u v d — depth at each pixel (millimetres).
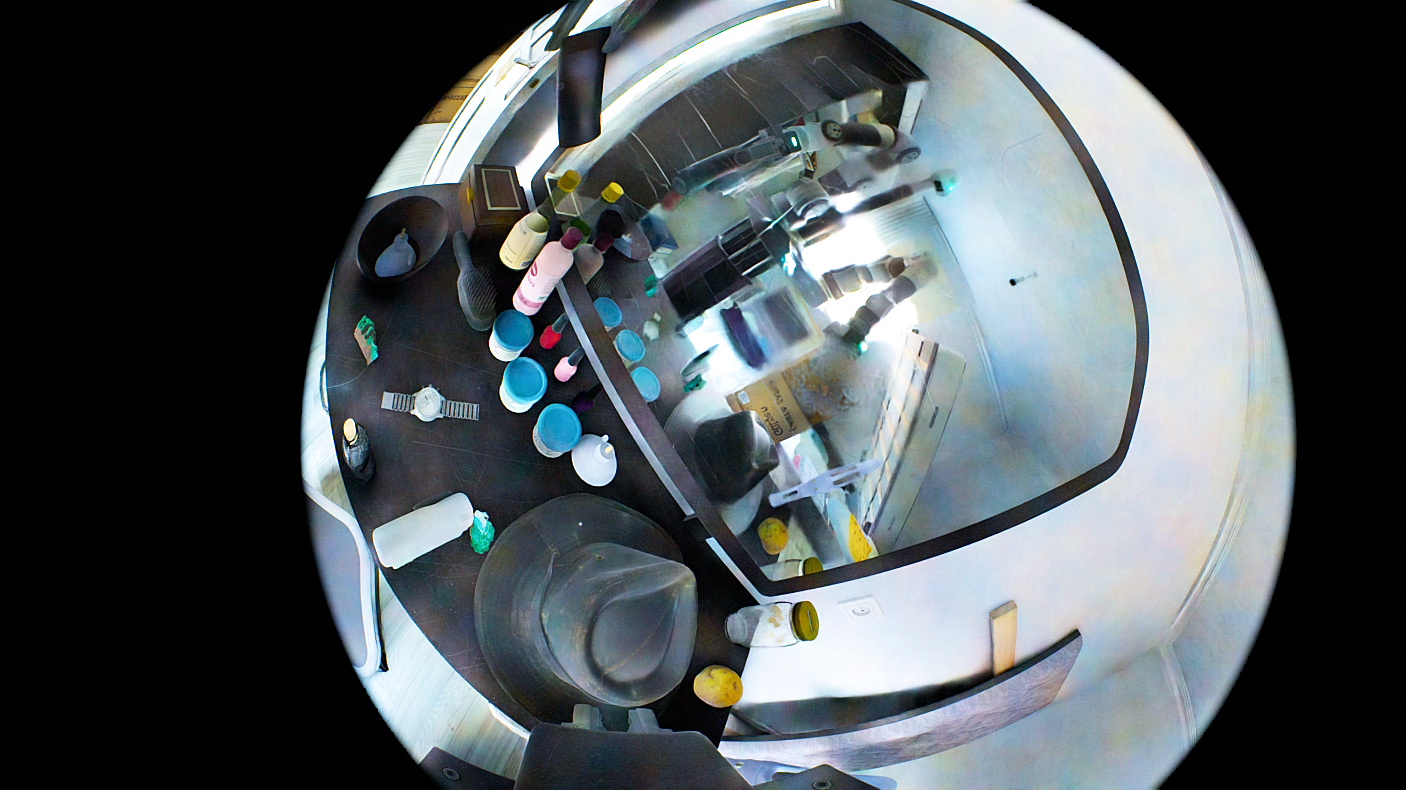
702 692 341
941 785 856
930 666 696
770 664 798
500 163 259
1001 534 470
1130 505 390
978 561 503
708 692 341
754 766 208
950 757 1016
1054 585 506
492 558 196
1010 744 875
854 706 902
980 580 523
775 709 1037
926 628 611
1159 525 386
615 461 423
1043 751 688
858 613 608
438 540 120
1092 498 405
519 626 196
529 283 286
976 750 970
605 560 281
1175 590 458
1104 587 491
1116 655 663
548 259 271
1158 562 427
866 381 344
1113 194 177
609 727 215
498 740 254
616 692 191
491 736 242
